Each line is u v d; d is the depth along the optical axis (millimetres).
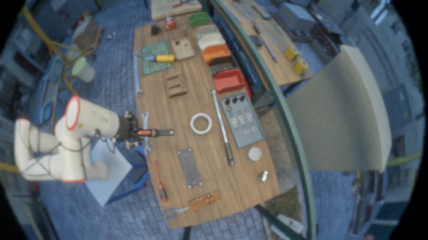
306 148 817
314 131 711
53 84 1074
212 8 1840
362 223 868
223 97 797
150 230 1225
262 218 1290
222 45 832
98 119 250
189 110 769
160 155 696
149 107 766
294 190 1360
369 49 1891
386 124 250
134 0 2530
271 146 1366
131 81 1754
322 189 1399
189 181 648
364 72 314
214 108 777
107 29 2150
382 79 1701
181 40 907
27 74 1093
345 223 1125
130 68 1819
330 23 1875
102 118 263
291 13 1748
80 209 1155
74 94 1544
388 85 1434
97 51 1949
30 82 1320
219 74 771
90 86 1729
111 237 1100
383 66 1451
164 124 742
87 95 1682
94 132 248
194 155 704
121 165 697
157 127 736
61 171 180
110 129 293
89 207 1204
